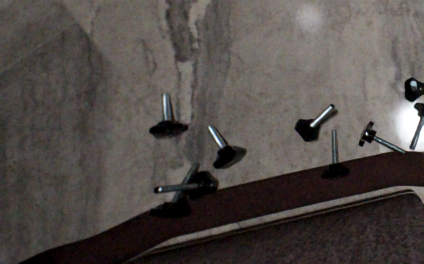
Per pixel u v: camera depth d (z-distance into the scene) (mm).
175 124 332
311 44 383
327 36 386
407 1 404
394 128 356
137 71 366
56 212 320
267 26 388
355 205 309
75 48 371
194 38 380
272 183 332
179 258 241
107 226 318
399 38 389
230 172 337
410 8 401
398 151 337
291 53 378
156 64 369
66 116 348
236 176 336
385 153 345
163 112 339
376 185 335
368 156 344
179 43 377
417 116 361
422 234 176
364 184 335
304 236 224
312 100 362
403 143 352
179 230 316
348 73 373
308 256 180
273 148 345
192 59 372
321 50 381
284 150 345
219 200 326
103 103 354
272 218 325
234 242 258
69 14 383
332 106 308
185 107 355
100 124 347
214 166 312
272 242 227
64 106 351
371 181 336
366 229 207
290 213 327
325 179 315
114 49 372
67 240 313
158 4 391
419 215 215
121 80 362
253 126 352
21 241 311
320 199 329
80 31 378
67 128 344
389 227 201
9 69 361
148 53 372
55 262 290
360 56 380
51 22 380
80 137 342
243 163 340
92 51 371
